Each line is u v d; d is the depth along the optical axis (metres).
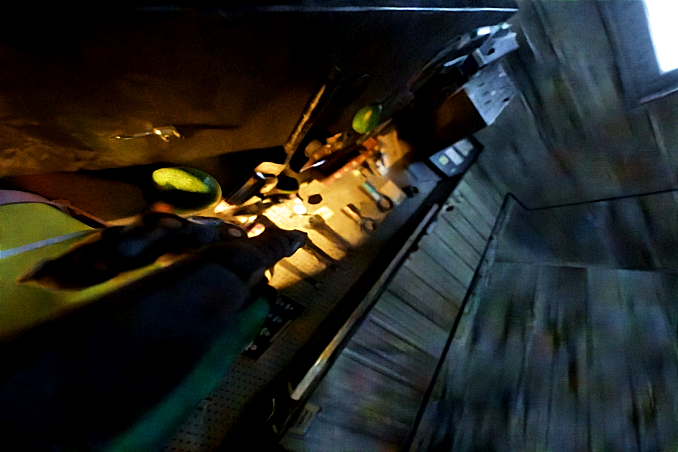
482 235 1.735
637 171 1.570
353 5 0.174
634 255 2.181
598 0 1.052
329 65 0.218
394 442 0.925
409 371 1.051
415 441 0.991
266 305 0.084
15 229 0.110
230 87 0.162
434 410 1.069
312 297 0.803
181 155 0.196
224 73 0.147
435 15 0.288
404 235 0.955
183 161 0.207
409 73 0.463
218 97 0.163
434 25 0.317
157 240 0.069
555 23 1.188
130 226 0.072
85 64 0.095
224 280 0.056
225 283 0.056
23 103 0.093
